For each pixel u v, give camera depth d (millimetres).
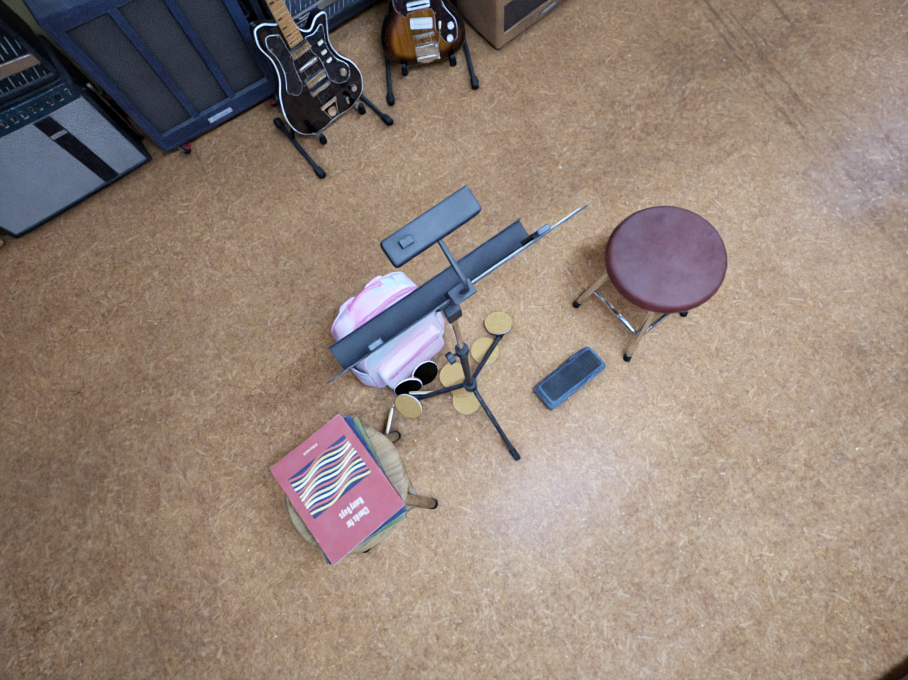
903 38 2189
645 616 1684
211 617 1777
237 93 2176
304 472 1387
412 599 1745
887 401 1811
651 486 1788
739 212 2039
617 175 2122
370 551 1796
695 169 2103
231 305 2090
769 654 1634
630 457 1818
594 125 2194
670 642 1659
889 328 1877
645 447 1824
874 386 1827
